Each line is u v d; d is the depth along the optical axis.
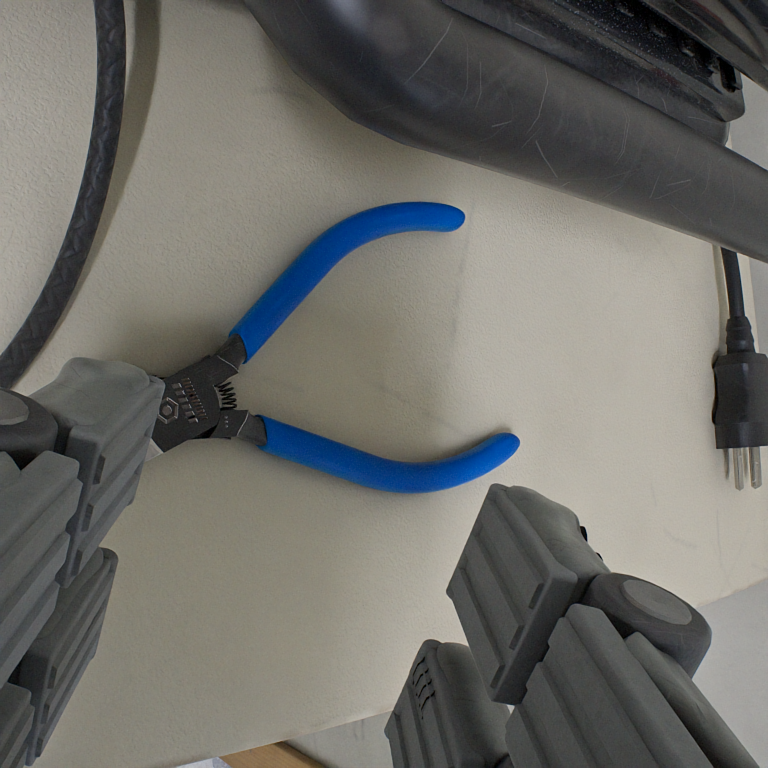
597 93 0.114
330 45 0.090
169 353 0.161
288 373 0.179
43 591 0.065
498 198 0.233
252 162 0.179
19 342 0.136
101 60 0.133
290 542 0.174
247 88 0.180
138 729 0.146
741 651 0.359
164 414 0.150
